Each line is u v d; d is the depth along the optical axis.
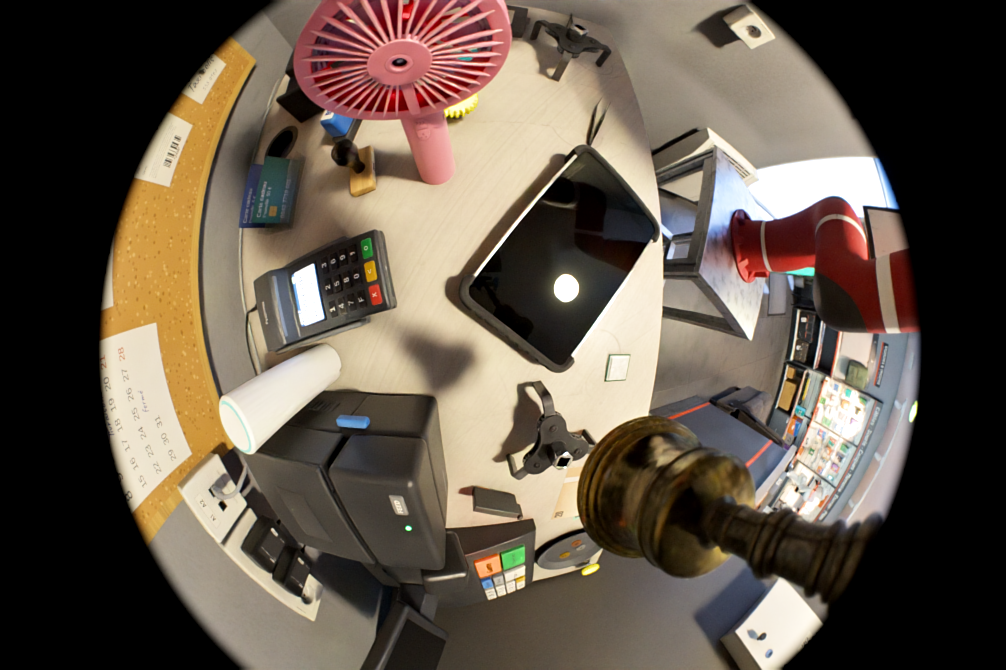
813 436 1.181
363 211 0.199
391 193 0.200
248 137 0.097
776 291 1.388
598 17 0.120
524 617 0.337
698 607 0.217
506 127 0.199
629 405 0.317
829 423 0.897
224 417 0.076
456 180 0.209
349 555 0.145
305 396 0.160
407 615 0.164
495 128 0.198
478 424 0.282
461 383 0.266
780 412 1.767
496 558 0.292
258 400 0.101
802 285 1.353
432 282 0.233
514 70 0.172
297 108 0.103
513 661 0.213
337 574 0.258
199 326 0.103
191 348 0.090
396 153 0.187
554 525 0.365
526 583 0.379
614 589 0.376
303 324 0.177
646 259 0.266
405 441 0.170
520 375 0.275
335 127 0.130
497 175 0.215
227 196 0.111
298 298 0.170
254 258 0.174
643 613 0.276
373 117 0.081
